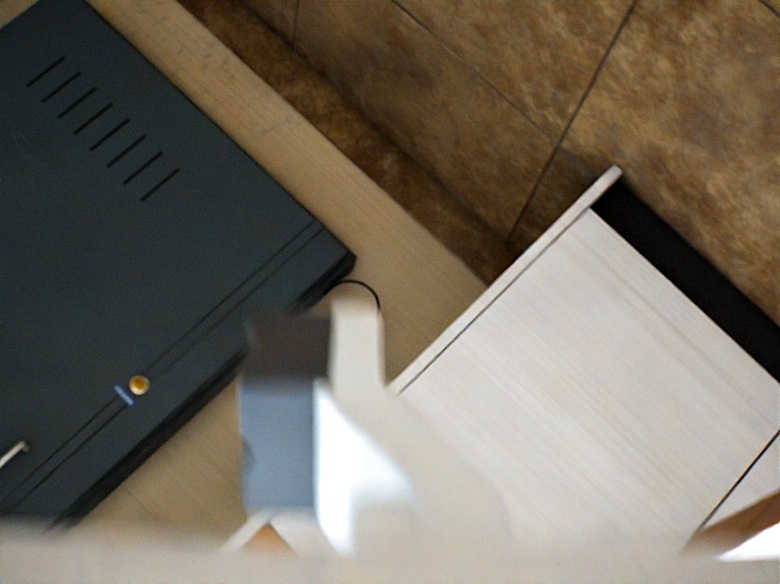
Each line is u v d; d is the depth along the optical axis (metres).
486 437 1.890
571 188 2.250
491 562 0.094
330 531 0.133
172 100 2.497
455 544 0.106
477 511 0.109
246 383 0.126
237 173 2.456
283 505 0.135
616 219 2.089
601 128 2.052
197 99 2.622
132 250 2.369
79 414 2.240
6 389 2.238
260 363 0.129
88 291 2.328
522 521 1.849
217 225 2.411
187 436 2.357
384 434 0.119
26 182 2.392
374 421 0.121
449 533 0.107
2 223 2.354
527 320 1.969
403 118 2.537
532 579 0.092
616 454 1.906
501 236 2.576
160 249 2.377
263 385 0.126
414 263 2.548
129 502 2.296
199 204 2.422
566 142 2.159
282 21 2.631
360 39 2.440
